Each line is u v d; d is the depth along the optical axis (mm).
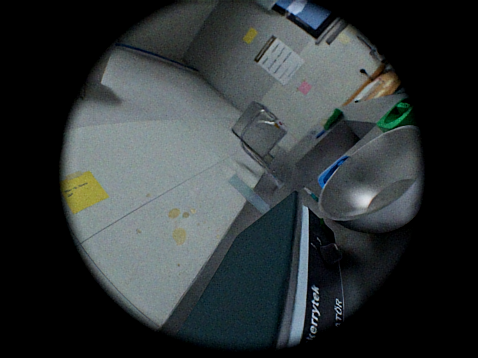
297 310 101
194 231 408
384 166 227
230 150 891
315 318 100
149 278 272
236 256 218
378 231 150
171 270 308
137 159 445
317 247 169
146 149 495
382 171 229
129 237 299
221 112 1285
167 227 369
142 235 319
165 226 367
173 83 1065
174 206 422
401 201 119
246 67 1614
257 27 1451
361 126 592
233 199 604
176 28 1410
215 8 1501
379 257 153
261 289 114
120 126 484
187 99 1017
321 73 1409
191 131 760
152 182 427
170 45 1527
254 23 1446
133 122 538
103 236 267
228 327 103
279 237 161
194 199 483
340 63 1326
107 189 332
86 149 353
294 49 1417
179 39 1550
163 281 284
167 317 234
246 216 554
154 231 342
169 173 490
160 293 265
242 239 259
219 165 708
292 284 106
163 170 483
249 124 754
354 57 1266
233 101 1772
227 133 1043
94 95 489
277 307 90
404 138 184
